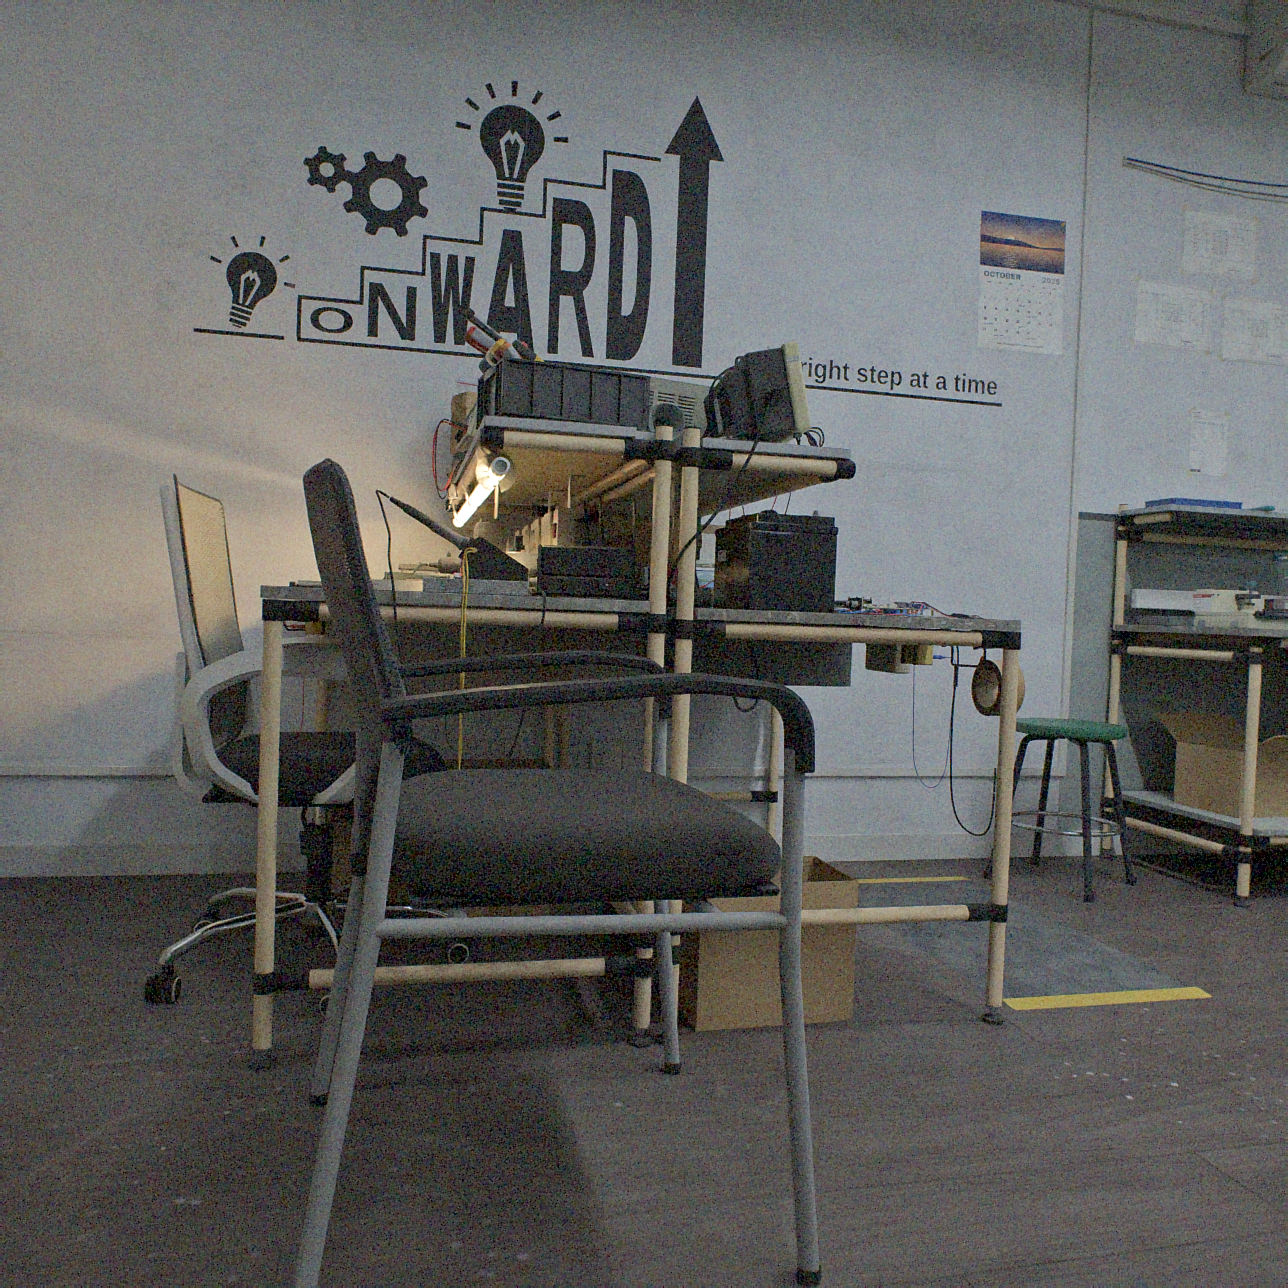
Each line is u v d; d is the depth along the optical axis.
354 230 2.725
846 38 3.024
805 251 3.018
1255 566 3.423
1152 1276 1.150
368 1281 1.094
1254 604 2.921
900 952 2.264
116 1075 1.541
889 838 3.136
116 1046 1.640
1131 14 3.226
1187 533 3.357
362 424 2.748
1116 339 3.270
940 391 3.134
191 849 2.676
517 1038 1.736
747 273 2.980
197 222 2.636
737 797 2.978
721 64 2.939
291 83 2.676
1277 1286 1.137
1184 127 3.301
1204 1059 1.746
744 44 2.953
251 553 2.696
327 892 2.038
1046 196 3.194
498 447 1.637
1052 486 3.235
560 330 2.861
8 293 2.541
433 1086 1.550
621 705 2.940
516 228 2.823
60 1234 1.151
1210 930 2.512
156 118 2.604
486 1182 1.295
